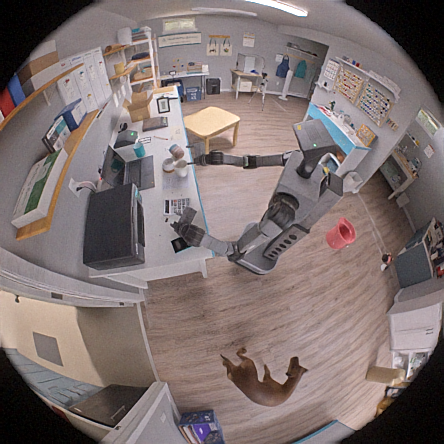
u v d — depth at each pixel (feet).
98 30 1.541
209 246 2.293
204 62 9.586
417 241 4.680
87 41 1.415
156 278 4.907
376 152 5.246
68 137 1.655
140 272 3.855
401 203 7.378
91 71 2.219
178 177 3.453
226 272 5.475
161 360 3.923
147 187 3.245
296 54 9.061
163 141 4.041
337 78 5.293
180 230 2.261
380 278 5.297
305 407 2.815
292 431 2.107
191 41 7.504
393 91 2.432
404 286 4.616
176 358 4.016
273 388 2.483
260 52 9.119
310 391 3.225
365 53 2.625
